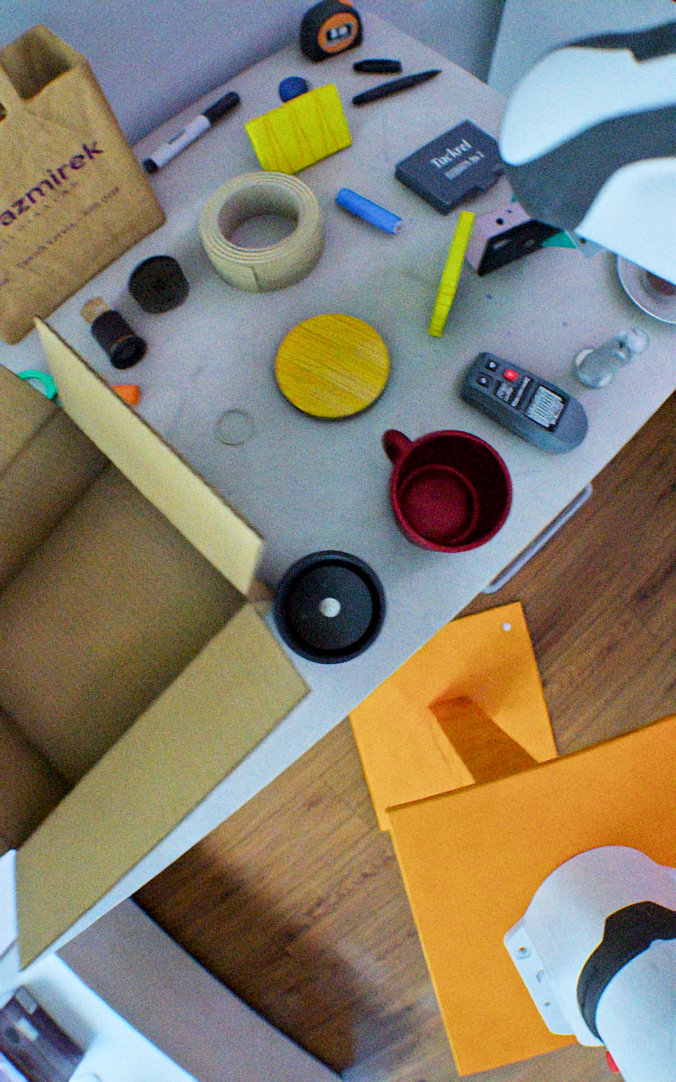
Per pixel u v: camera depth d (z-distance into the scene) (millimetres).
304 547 476
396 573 472
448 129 515
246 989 1269
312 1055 1239
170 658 467
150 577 474
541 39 646
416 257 500
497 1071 1213
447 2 630
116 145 386
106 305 476
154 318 502
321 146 498
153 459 294
